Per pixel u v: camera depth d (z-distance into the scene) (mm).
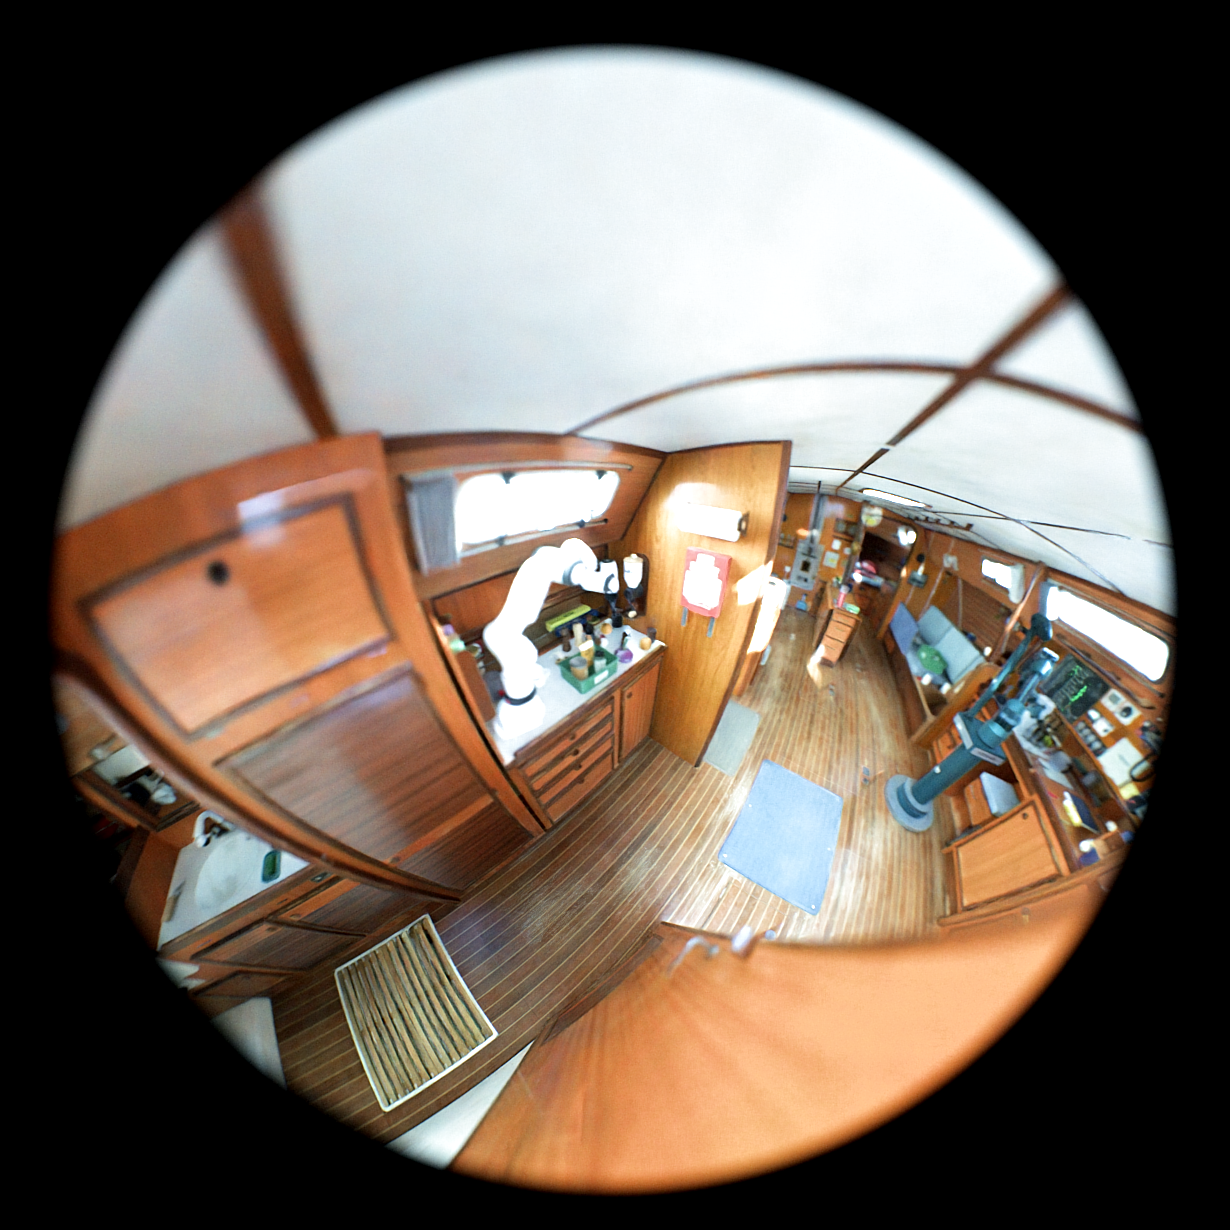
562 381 312
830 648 2304
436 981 410
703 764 1609
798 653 2679
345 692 351
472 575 790
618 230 70
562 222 60
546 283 116
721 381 312
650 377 322
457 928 660
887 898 542
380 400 206
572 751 1018
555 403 394
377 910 487
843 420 364
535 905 840
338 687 341
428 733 522
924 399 167
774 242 60
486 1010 358
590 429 588
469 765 642
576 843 1163
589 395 379
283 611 231
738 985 142
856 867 765
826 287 82
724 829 1186
